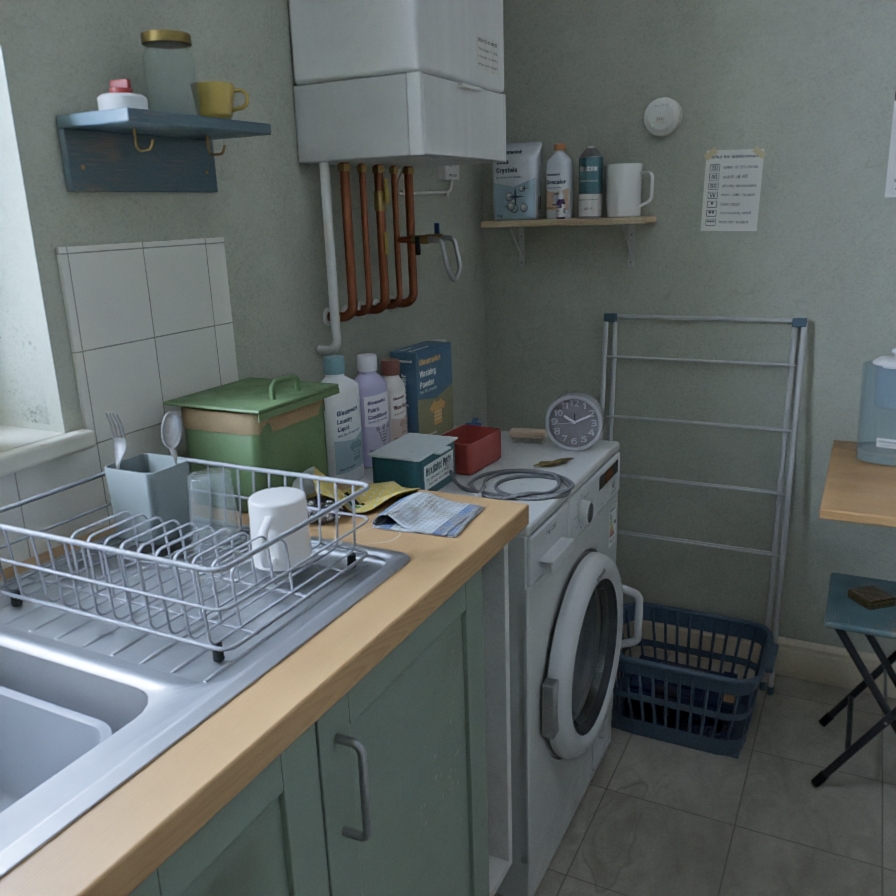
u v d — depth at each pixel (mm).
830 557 2374
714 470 2459
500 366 2686
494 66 1856
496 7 1837
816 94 2092
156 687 885
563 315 2544
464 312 2526
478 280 2593
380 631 994
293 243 1754
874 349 2184
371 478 1764
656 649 2682
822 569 2393
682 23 2187
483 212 2574
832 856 1819
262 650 974
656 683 2266
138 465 1288
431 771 1225
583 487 1741
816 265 2194
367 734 1043
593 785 2068
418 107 1587
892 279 2123
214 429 1380
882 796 1996
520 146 2389
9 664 988
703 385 2409
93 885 630
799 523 2388
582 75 2335
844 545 2348
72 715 894
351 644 966
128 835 677
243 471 1381
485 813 1420
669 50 2218
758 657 2534
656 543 2603
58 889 625
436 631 1176
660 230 2349
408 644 1102
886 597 1965
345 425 1680
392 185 1955
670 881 1767
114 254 1335
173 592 1134
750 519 2449
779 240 2218
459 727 1303
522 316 2606
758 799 2000
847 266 2161
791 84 2111
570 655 1632
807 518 2374
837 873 1773
